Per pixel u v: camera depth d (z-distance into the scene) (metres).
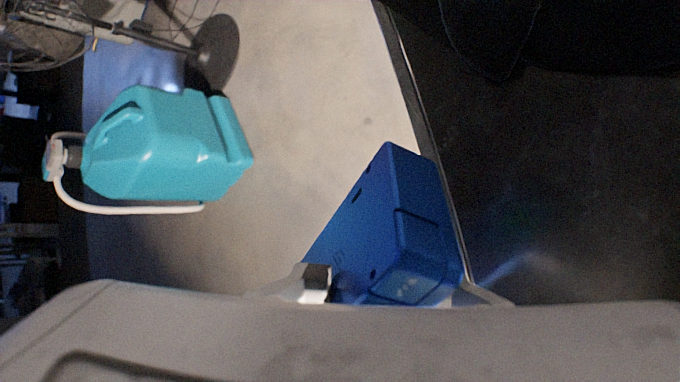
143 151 1.384
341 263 0.153
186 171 1.568
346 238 0.159
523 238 0.257
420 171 0.150
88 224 3.176
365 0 1.450
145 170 1.429
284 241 1.630
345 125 1.473
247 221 1.782
